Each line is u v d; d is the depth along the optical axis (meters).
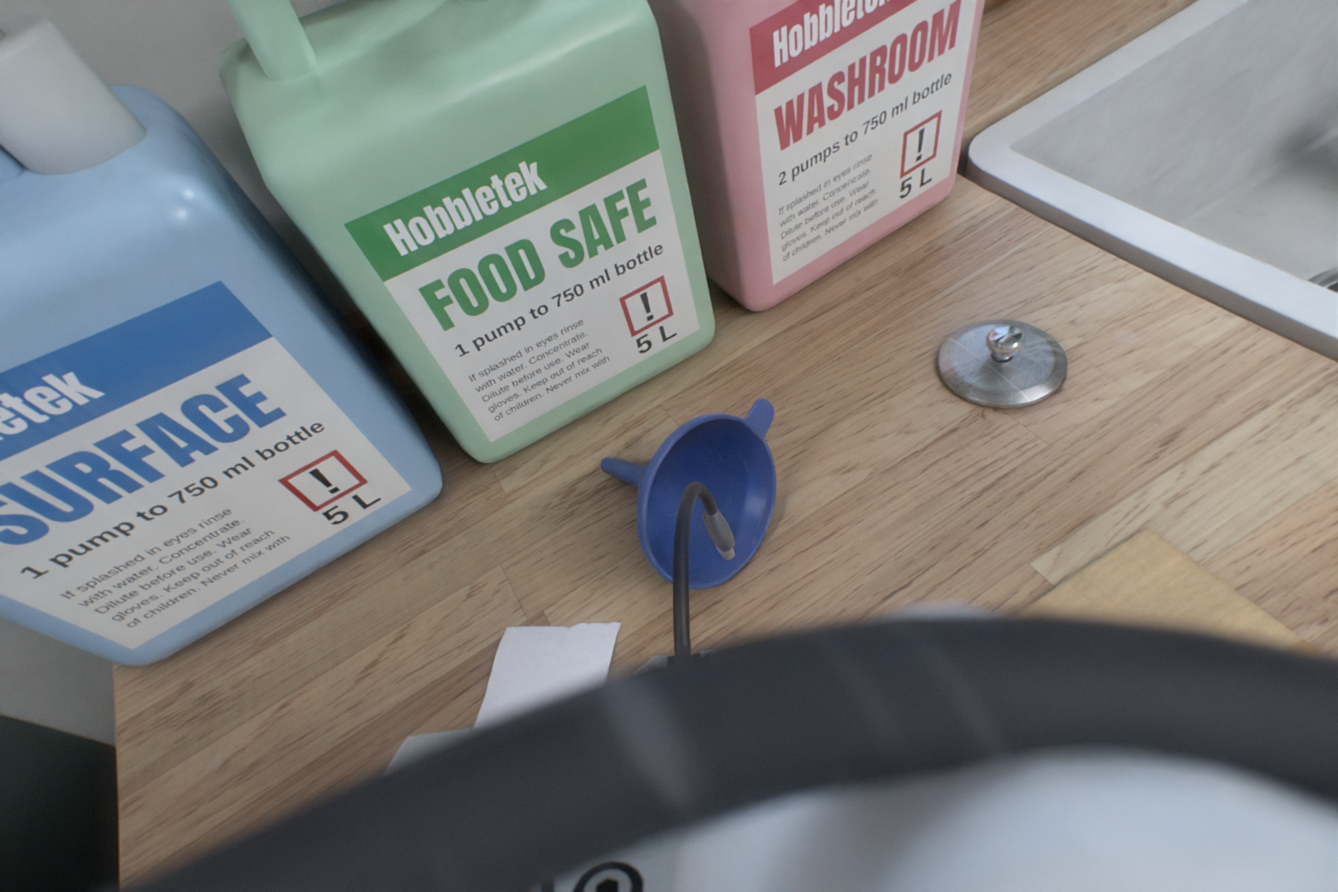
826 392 0.462
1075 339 0.452
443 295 0.368
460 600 0.420
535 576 0.420
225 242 0.308
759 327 0.507
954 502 0.401
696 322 0.469
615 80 0.342
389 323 0.367
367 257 0.337
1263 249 0.763
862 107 0.434
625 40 0.334
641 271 0.420
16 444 0.315
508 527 0.444
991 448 0.417
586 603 0.404
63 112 0.296
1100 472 0.397
